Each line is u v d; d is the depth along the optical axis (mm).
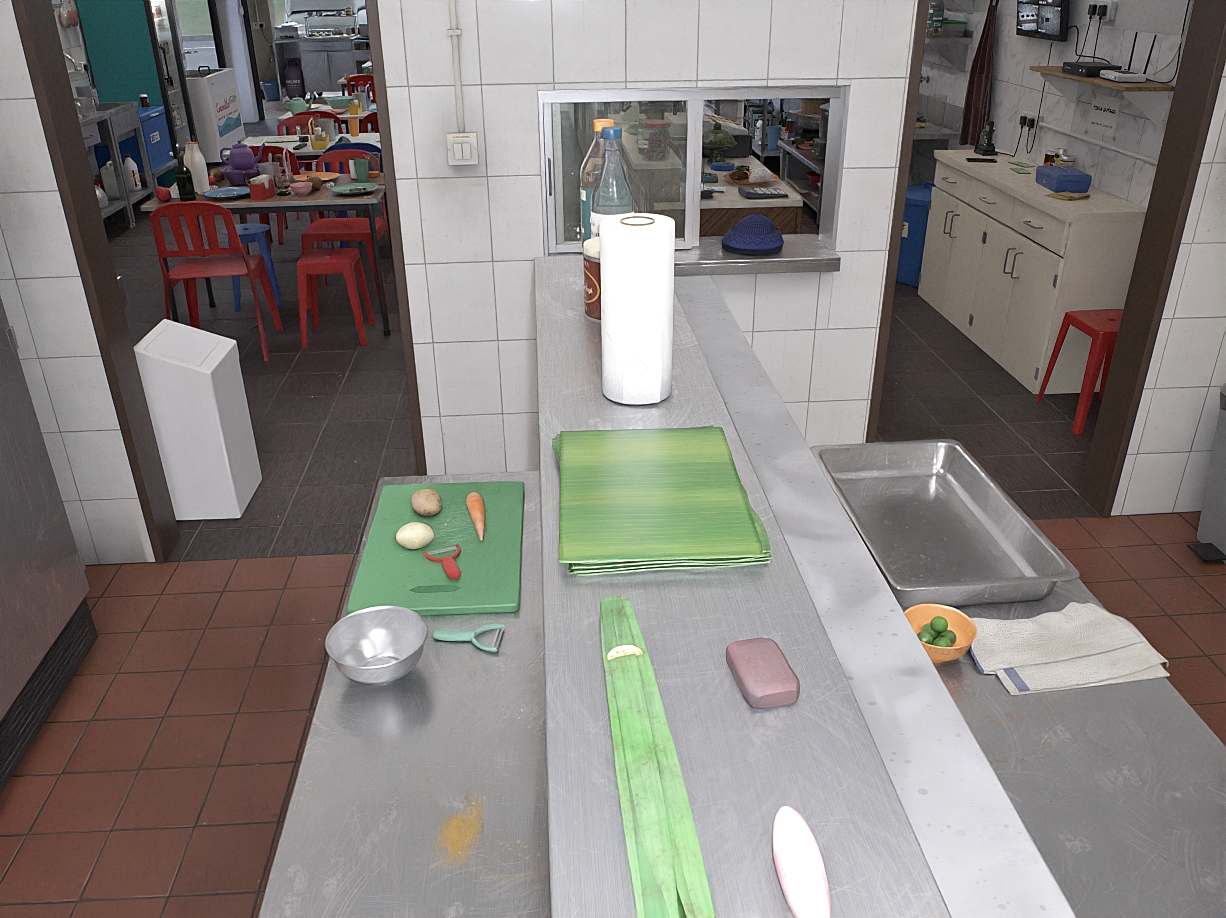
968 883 663
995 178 4799
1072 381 4526
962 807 723
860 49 2744
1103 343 4006
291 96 14570
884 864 608
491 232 2909
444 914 1119
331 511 3643
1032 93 5155
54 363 2991
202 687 2762
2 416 2392
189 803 2377
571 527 947
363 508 3661
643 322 1184
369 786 1296
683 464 1062
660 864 596
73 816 2341
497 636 1574
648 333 1191
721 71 2745
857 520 1768
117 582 3238
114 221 7845
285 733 2596
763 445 1264
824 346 3159
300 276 5034
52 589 2600
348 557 3362
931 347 5101
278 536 3488
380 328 5448
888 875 601
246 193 5135
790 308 3089
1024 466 3906
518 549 1785
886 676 857
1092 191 4529
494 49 2675
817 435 3308
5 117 2656
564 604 859
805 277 3046
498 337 3062
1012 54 5347
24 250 2826
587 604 859
